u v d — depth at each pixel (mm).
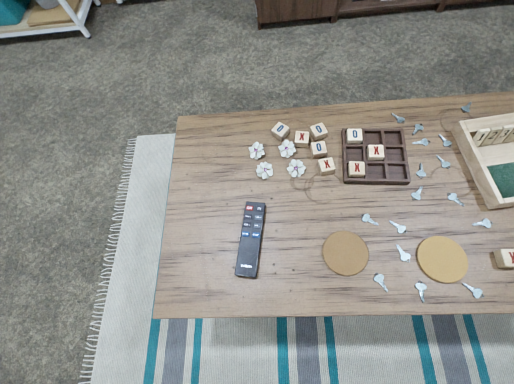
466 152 653
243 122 770
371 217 633
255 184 692
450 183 646
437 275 566
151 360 948
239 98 1365
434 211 624
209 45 1531
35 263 1130
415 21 1455
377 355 892
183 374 923
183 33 1590
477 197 627
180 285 614
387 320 928
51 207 1225
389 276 581
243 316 578
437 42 1385
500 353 864
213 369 920
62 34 1690
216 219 666
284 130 717
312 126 713
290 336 937
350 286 580
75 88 1499
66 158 1322
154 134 1328
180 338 966
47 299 1068
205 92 1401
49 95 1497
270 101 1340
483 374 848
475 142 650
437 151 681
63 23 1568
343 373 882
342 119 743
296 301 579
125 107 1412
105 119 1394
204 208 680
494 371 848
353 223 631
